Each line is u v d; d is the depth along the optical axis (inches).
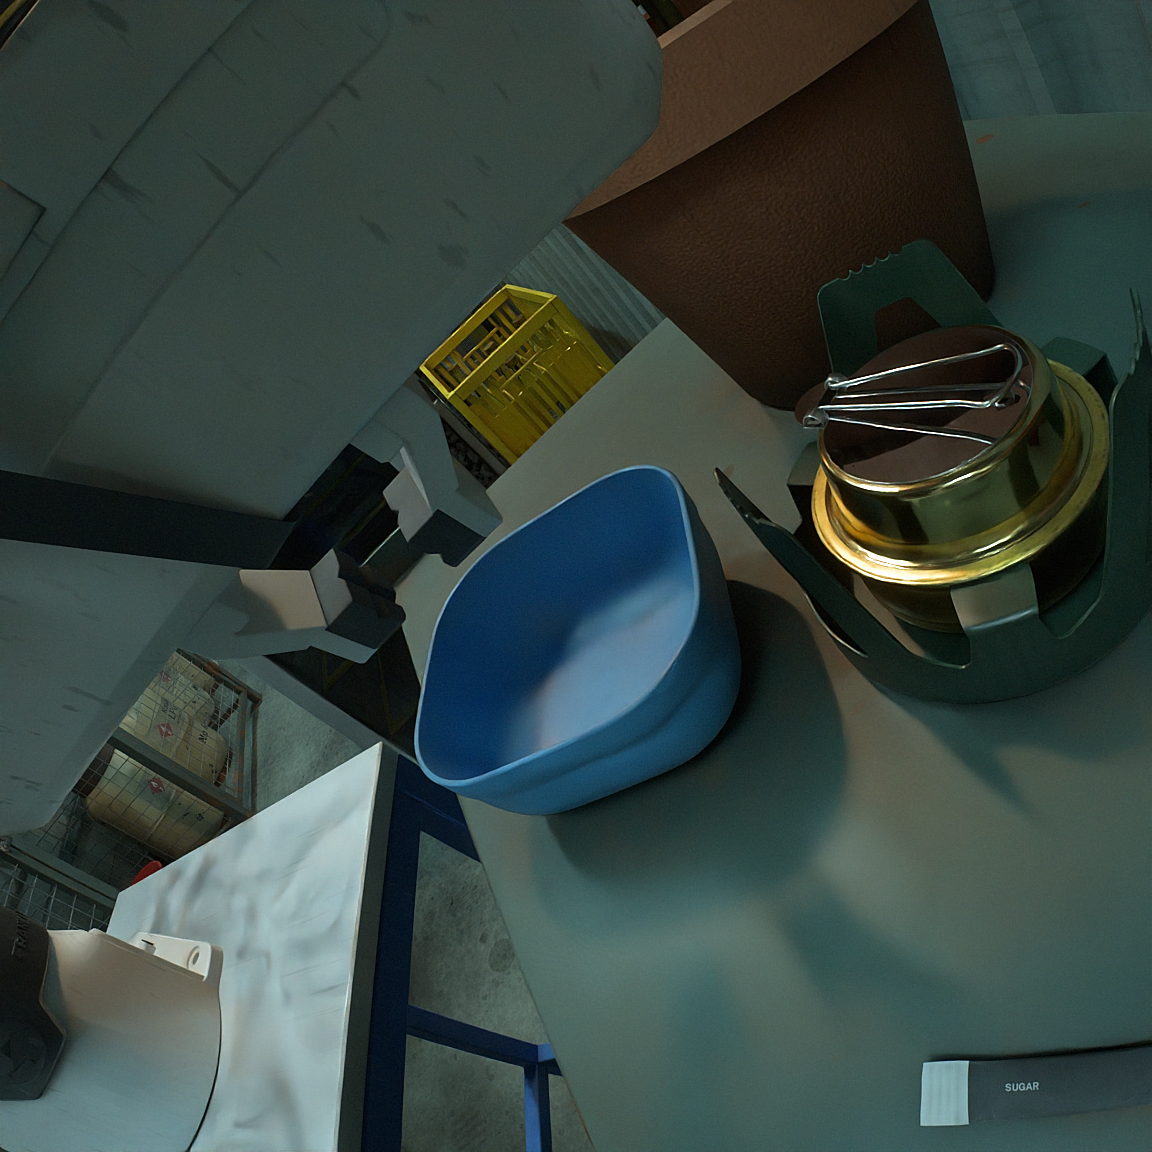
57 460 3.55
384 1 2.93
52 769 4.84
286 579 6.09
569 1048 6.41
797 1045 5.18
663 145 6.95
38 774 4.80
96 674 4.55
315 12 2.87
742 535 9.78
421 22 3.04
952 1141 3.96
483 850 9.04
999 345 5.47
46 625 4.12
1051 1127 3.61
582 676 9.71
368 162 3.40
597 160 3.98
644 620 9.62
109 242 3.09
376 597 6.27
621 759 6.98
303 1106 11.03
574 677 9.80
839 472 6.22
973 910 5.02
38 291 3.04
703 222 7.94
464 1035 30.21
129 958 13.75
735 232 7.96
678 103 6.57
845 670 7.37
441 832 18.25
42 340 3.20
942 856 5.48
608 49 3.53
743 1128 4.94
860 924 5.56
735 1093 5.20
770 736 7.46
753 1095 5.10
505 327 76.45
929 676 5.98
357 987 12.60
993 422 5.34
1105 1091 3.39
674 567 9.65
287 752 90.78
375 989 13.00
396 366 4.28
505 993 46.26
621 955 6.81
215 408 3.86
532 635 10.48
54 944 12.81
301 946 14.14
